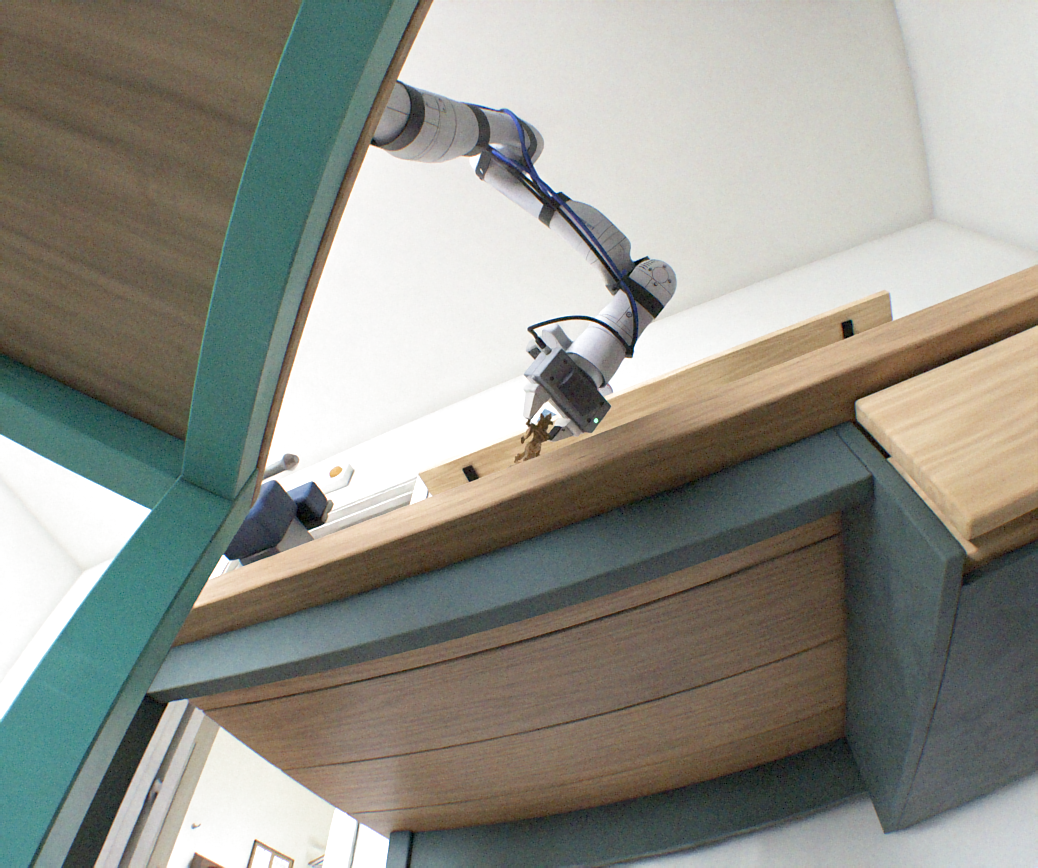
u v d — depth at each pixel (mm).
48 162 221
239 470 285
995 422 257
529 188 760
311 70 182
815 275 1772
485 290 1955
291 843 3182
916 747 345
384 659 483
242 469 290
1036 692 320
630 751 579
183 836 2475
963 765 382
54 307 266
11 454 2343
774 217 1786
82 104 207
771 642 474
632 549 345
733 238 1835
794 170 1691
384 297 1965
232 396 259
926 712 314
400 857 692
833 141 1624
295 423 2250
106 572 220
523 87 1579
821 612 454
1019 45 957
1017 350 288
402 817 699
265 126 192
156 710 444
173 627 241
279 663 399
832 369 334
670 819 609
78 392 293
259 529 485
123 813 1108
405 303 1979
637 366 1784
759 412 344
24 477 2425
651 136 1657
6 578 2288
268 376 269
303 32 173
